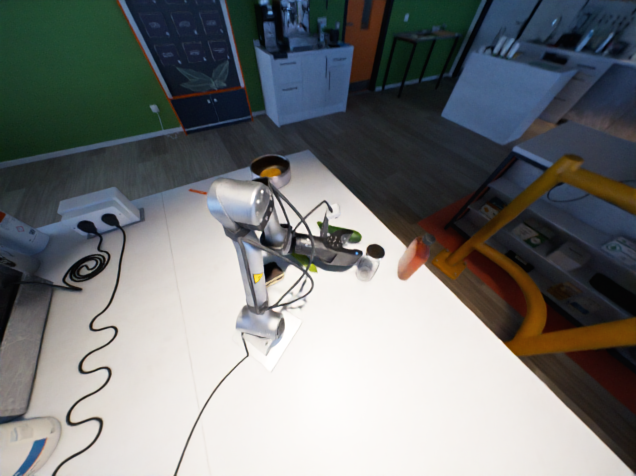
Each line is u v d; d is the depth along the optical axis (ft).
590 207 4.177
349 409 1.639
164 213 2.881
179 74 8.317
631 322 2.237
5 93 6.875
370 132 10.600
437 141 10.203
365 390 1.716
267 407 1.633
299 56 8.861
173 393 1.672
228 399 1.657
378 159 9.075
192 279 2.284
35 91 7.151
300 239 1.868
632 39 9.868
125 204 2.578
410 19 12.105
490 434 1.572
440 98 13.817
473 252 6.130
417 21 12.410
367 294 2.230
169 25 7.293
